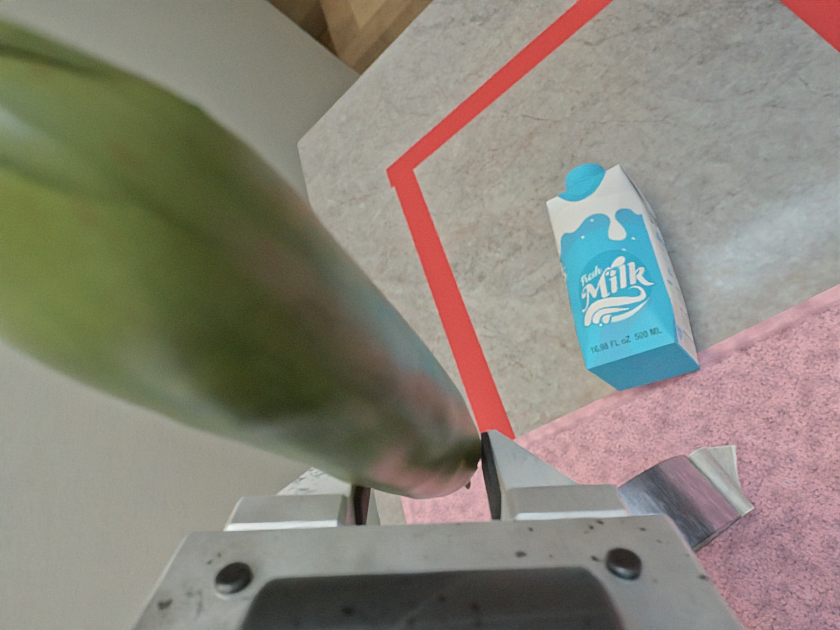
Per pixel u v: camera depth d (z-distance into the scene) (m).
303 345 0.059
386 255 0.554
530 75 0.486
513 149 0.478
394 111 0.604
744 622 0.289
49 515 0.351
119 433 0.415
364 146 0.625
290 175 0.834
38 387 0.389
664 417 0.340
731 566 0.299
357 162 0.626
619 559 0.087
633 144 0.404
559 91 0.461
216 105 0.780
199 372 0.050
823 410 0.289
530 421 0.404
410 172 0.561
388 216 0.567
